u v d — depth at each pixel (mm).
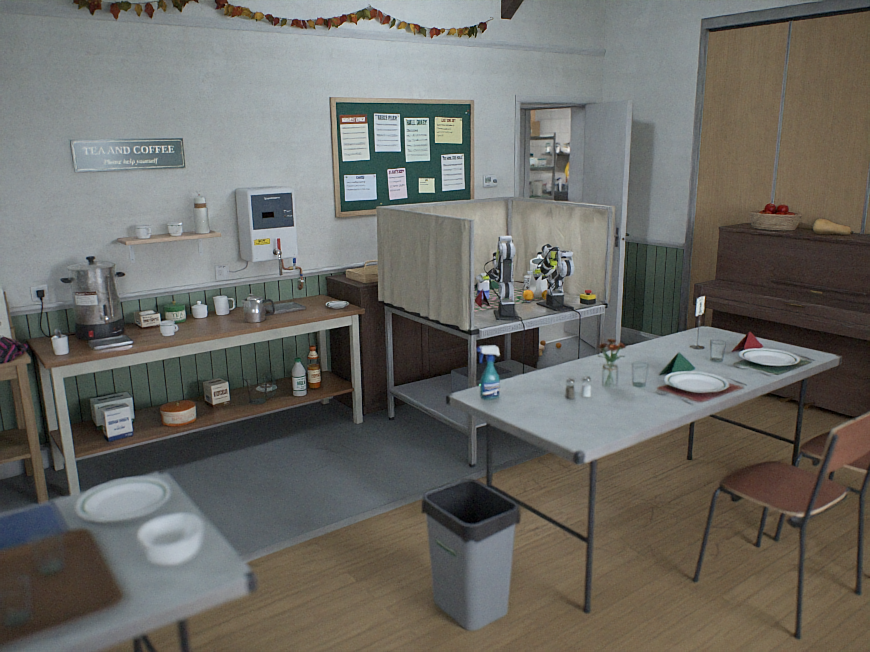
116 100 4034
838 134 4806
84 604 1732
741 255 5053
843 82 4730
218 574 1850
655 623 2782
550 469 4066
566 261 4112
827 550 3246
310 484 3932
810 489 2858
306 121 4715
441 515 2709
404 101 5087
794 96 4995
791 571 3096
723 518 3526
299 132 4701
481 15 5356
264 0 4405
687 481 3903
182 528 1979
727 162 5471
